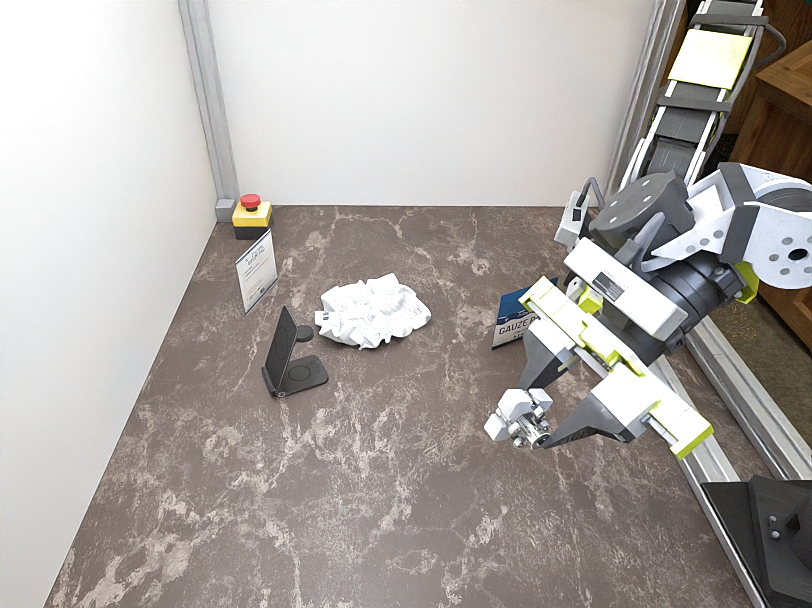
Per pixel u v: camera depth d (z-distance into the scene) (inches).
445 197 49.24
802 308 88.78
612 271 15.20
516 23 40.54
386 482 26.83
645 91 42.58
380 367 33.12
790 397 80.30
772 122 97.21
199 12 37.73
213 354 33.56
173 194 36.26
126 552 23.69
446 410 30.60
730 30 25.38
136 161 30.62
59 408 23.00
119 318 28.47
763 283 97.03
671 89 25.21
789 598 20.83
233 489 26.27
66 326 23.55
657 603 22.69
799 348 89.02
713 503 24.42
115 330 28.02
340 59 41.53
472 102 44.03
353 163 46.80
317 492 26.28
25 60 20.87
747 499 24.63
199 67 40.00
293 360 33.01
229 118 43.91
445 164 47.25
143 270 31.47
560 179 48.66
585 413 16.72
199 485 26.38
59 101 23.12
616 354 16.42
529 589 22.98
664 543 24.78
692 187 16.82
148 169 32.25
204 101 41.47
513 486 26.88
